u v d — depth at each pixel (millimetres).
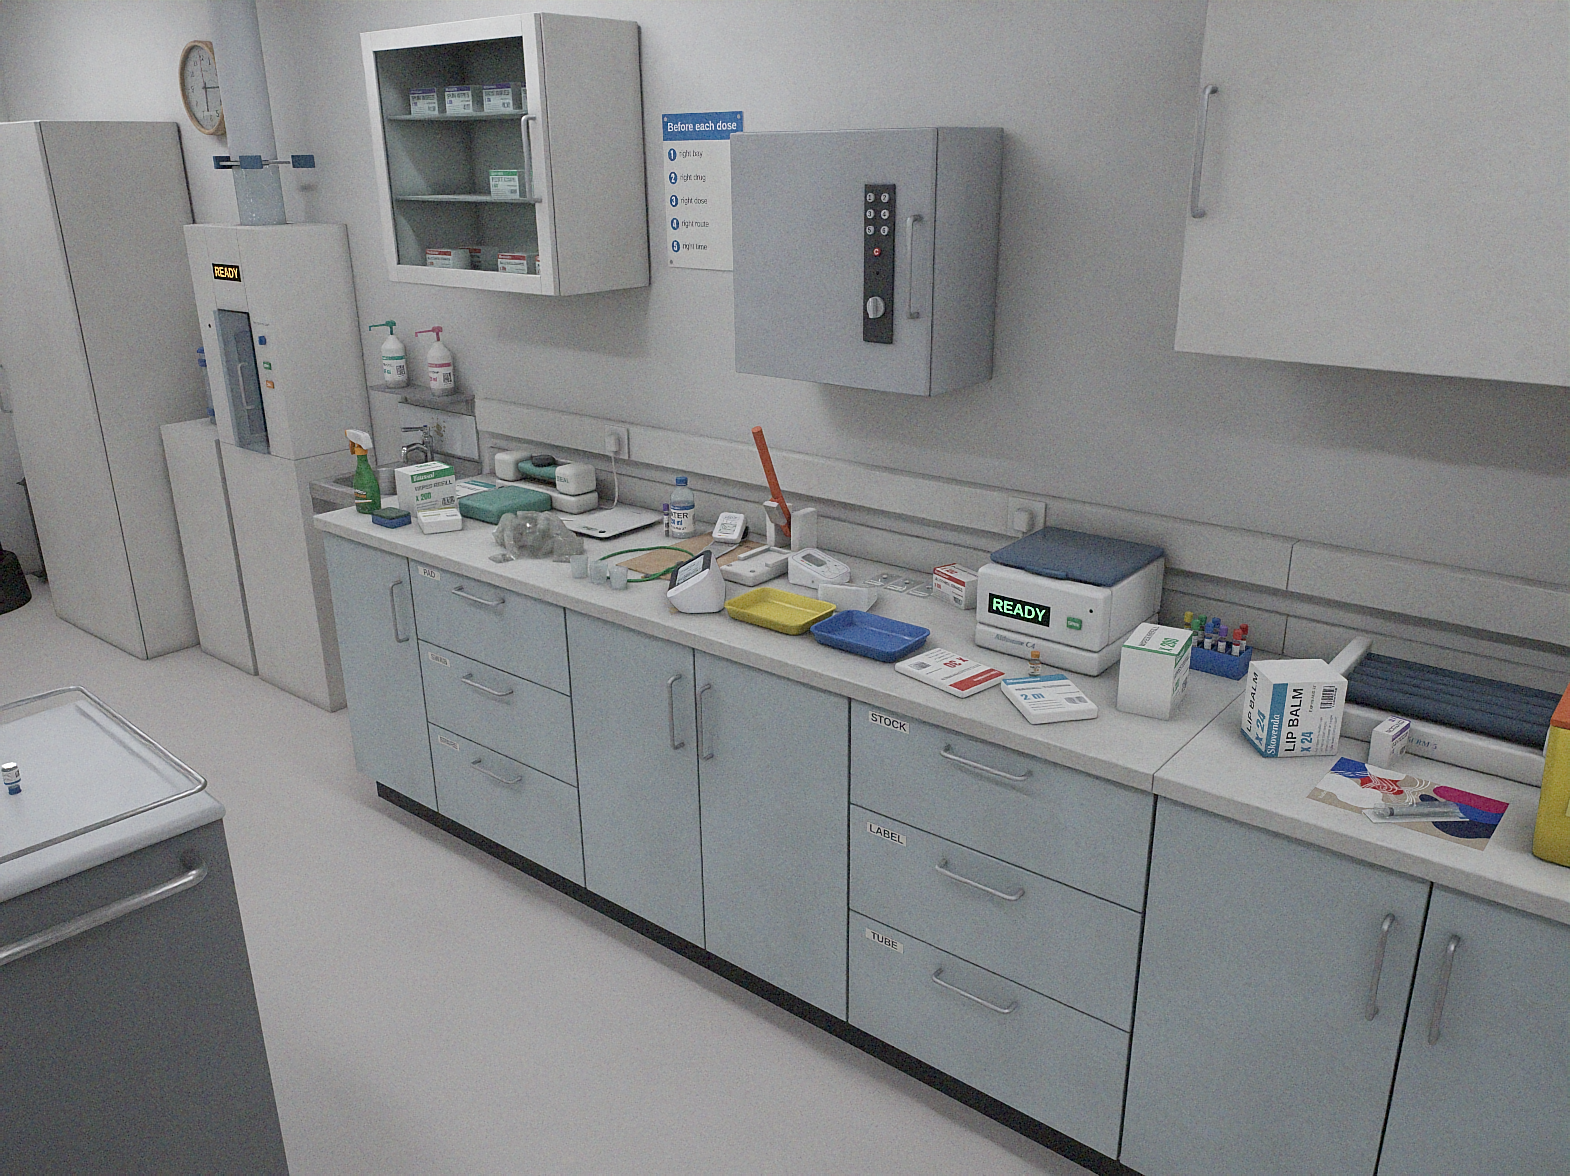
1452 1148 1786
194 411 4682
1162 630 2152
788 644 2430
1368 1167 1880
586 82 2860
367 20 3599
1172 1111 2085
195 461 4409
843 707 2316
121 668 4666
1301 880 1823
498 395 3683
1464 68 1649
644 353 3244
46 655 4798
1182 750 1982
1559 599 1996
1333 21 1732
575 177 2892
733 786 2575
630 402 3328
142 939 1806
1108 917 2061
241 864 3358
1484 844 1704
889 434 2812
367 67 3133
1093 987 2120
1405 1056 1794
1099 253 2381
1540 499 2018
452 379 3734
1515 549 2062
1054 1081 2234
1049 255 2448
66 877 1706
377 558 3230
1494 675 2117
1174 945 1993
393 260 3284
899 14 2514
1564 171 1610
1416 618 2192
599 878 2979
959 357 2470
